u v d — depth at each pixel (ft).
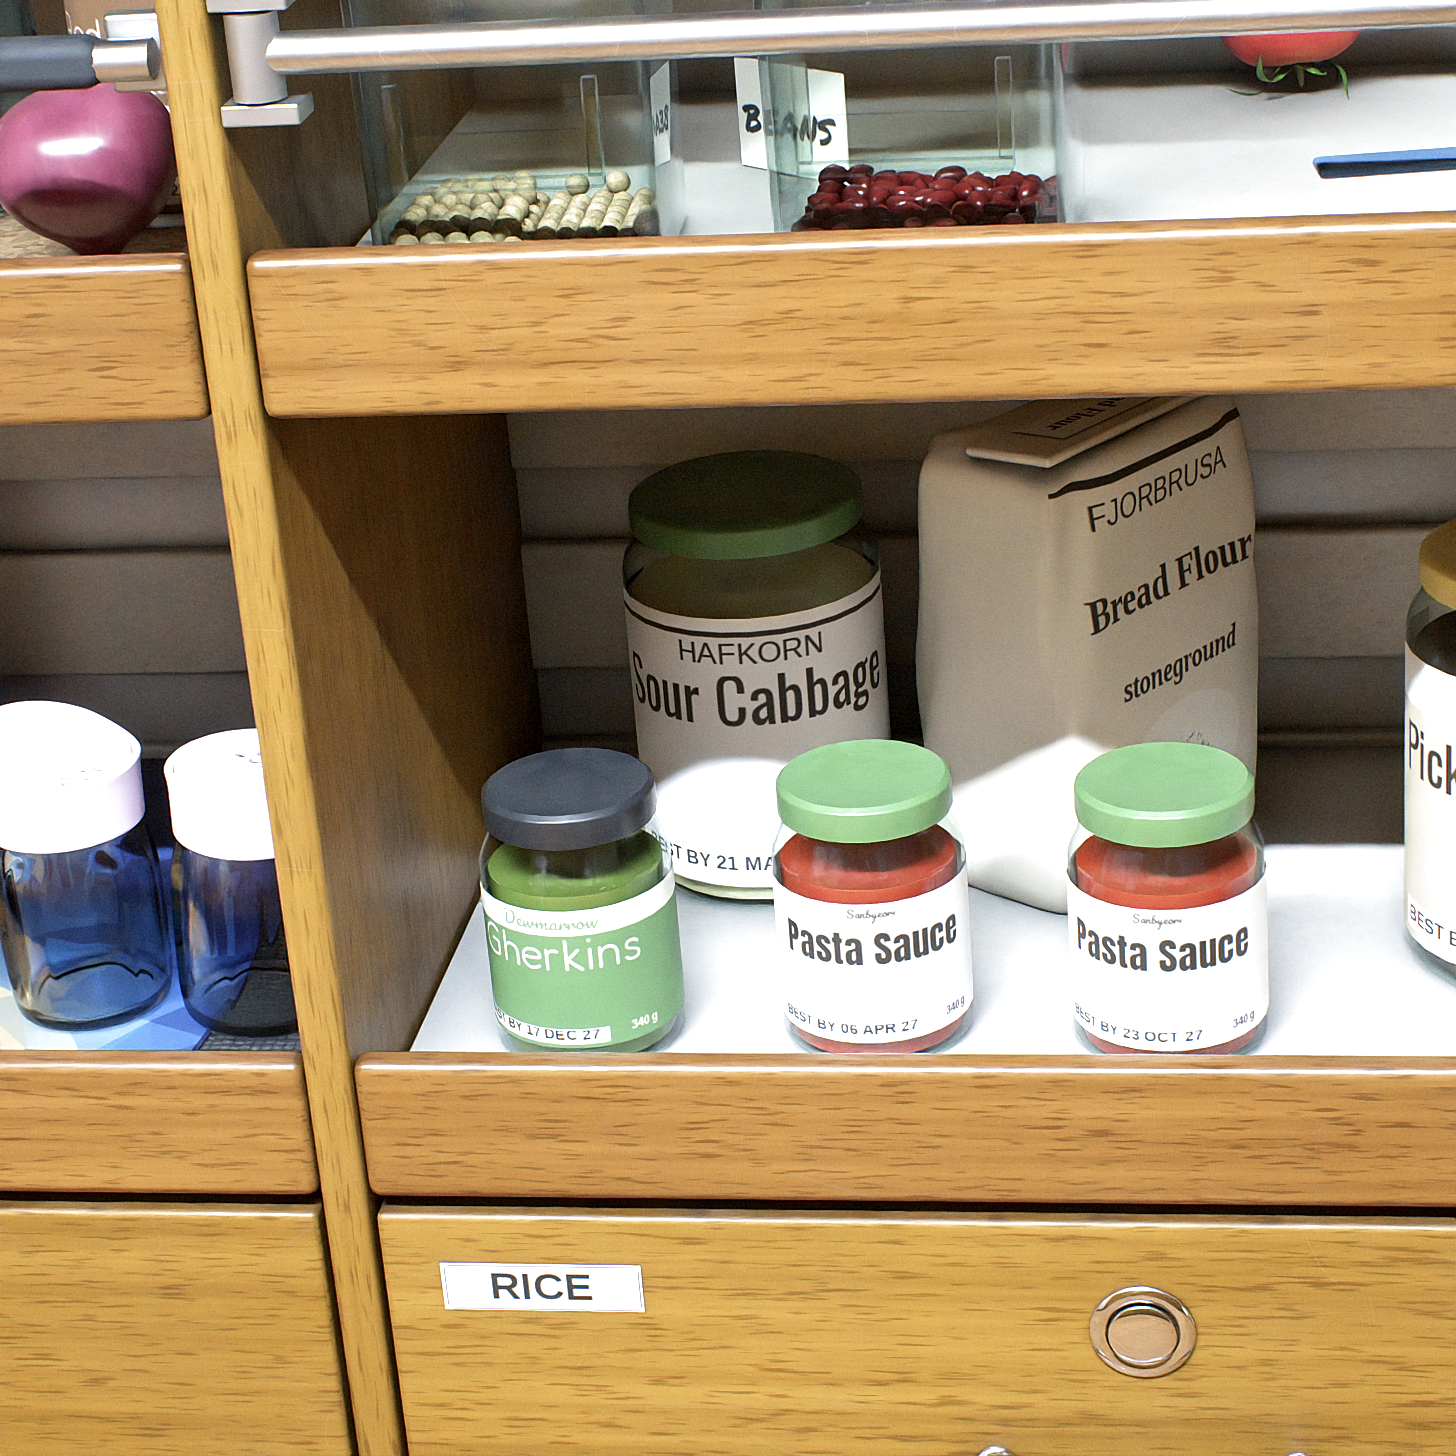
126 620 5.256
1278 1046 4.278
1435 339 3.627
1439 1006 4.339
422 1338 4.319
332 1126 4.212
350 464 4.208
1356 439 4.871
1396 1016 4.324
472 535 4.822
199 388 3.849
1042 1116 4.068
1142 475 4.477
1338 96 4.515
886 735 4.743
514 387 3.792
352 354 3.803
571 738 5.248
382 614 4.347
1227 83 4.620
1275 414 4.873
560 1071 4.138
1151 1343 4.157
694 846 4.706
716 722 4.608
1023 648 4.479
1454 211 3.594
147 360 3.840
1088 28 3.548
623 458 5.037
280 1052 4.213
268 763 4.023
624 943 4.283
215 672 5.273
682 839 4.715
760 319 3.722
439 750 4.626
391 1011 4.370
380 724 4.332
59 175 4.027
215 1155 4.252
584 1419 4.334
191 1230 4.302
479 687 4.853
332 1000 4.141
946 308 3.688
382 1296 4.316
